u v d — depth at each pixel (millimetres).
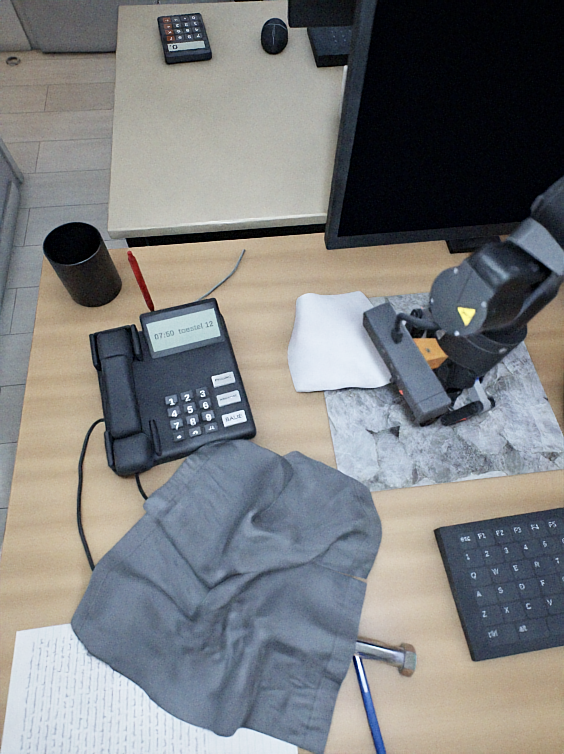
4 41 2235
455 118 478
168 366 660
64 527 588
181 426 617
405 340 464
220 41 1073
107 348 632
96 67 2237
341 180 529
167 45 1027
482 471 630
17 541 580
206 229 838
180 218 828
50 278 762
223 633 524
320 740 496
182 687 513
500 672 530
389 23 393
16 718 501
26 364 1517
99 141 2006
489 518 605
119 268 775
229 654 527
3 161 1763
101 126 2050
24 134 2013
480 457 639
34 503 601
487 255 360
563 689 524
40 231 1772
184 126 939
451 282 388
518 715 512
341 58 1028
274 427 654
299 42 1079
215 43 1069
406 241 633
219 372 658
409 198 565
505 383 691
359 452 638
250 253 796
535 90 463
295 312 743
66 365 691
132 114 951
